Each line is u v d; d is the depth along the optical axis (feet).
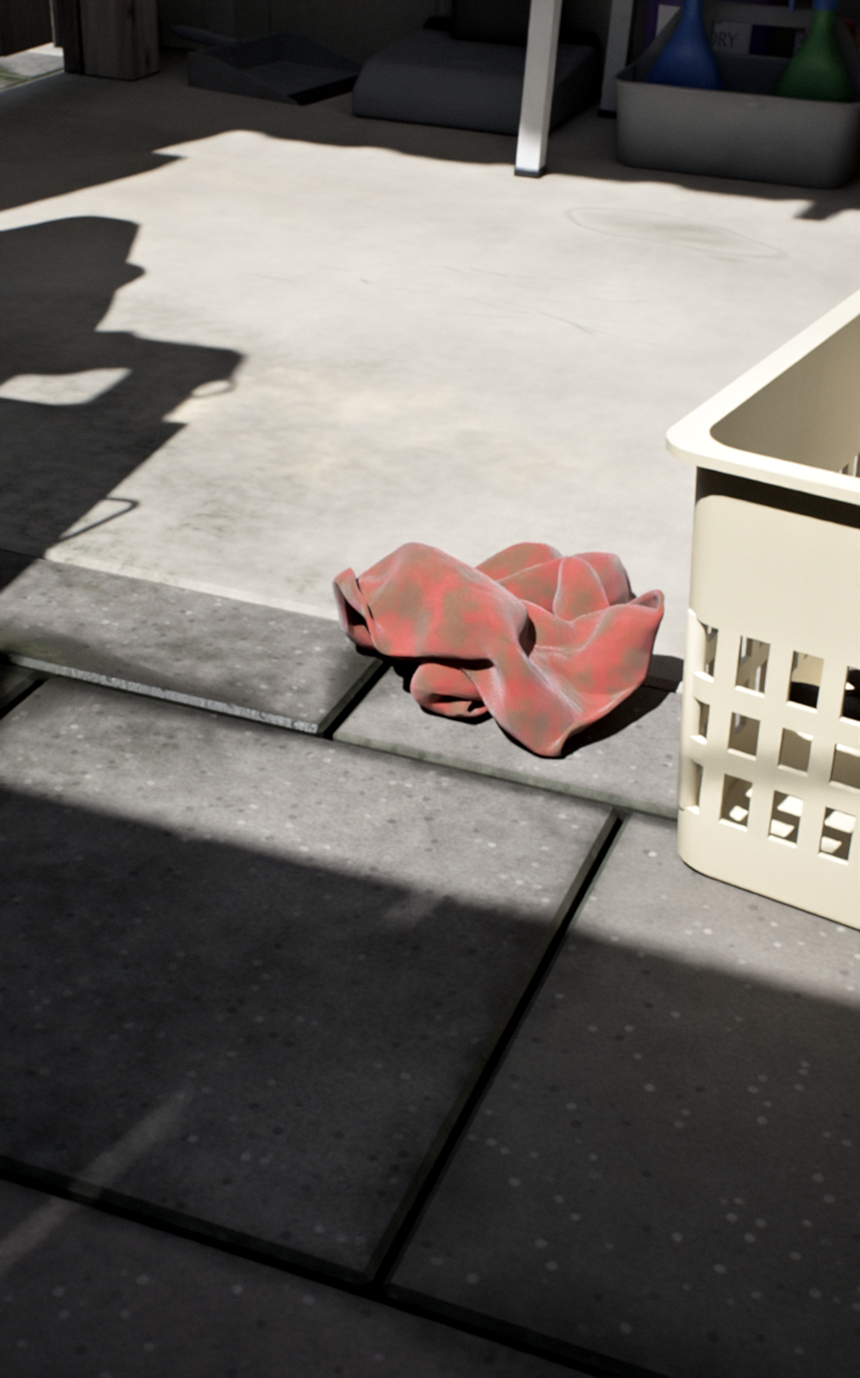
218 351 5.732
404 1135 2.714
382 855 3.345
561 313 6.181
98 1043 2.871
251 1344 2.376
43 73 9.270
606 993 3.024
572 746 3.711
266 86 8.898
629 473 4.974
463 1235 2.552
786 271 6.683
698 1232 2.573
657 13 8.454
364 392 5.458
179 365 5.607
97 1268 2.478
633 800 3.545
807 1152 2.719
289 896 3.225
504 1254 2.524
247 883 3.255
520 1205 2.604
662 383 5.608
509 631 3.616
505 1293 2.465
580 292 6.393
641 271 6.634
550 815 3.481
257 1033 2.903
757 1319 2.444
